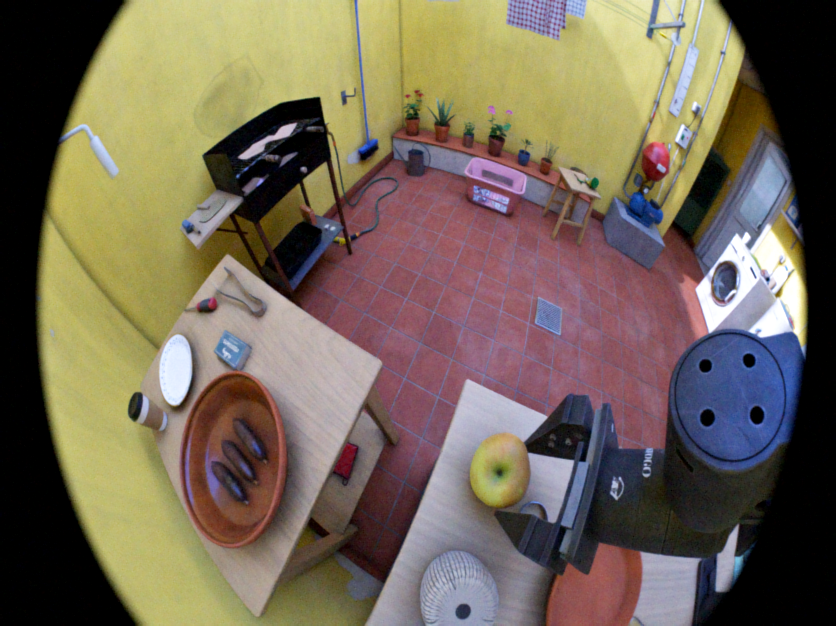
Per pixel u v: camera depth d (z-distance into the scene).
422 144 2.064
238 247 1.139
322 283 1.523
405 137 2.267
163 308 0.725
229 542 0.203
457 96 1.976
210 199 0.784
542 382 1.160
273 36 0.775
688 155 1.010
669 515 0.058
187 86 0.502
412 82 2.051
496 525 0.207
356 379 0.425
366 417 0.893
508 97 1.760
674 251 1.892
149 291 0.629
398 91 2.111
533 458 0.244
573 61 1.242
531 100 1.672
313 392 0.407
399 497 0.889
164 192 0.597
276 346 0.455
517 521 0.135
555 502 0.212
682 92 0.754
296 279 1.236
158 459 0.290
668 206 1.414
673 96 0.842
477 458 0.207
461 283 1.520
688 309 1.402
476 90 1.853
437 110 2.170
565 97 1.487
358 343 1.293
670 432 0.054
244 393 0.369
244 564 0.221
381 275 1.555
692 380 0.050
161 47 0.288
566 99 1.494
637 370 1.143
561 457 0.186
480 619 0.112
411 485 0.919
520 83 1.617
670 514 0.055
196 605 0.113
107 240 0.358
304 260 1.300
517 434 0.262
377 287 1.502
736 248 0.865
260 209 0.838
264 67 0.835
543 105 1.644
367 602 0.465
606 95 1.258
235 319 0.489
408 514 0.850
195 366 0.412
